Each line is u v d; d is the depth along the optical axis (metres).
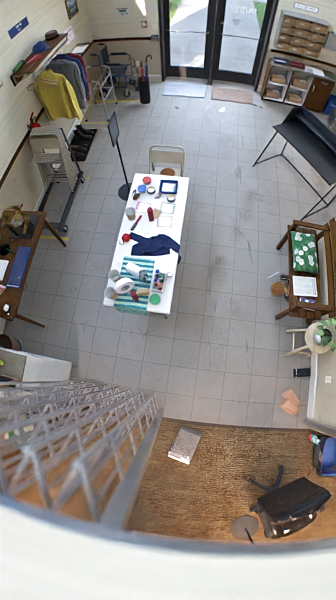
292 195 3.507
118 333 2.973
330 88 3.538
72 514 2.353
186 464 2.543
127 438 2.633
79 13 2.861
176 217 2.553
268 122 3.990
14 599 0.197
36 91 2.654
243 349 2.900
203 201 3.472
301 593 0.262
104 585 0.273
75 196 3.544
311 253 2.615
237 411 2.703
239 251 3.248
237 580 0.310
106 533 0.433
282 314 2.768
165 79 4.413
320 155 2.813
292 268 2.689
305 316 2.549
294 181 3.586
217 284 3.126
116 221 3.400
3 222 2.351
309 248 2.629
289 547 0.413
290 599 0.252
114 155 3.761
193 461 2.551
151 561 0.353
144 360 2.883
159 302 2.306
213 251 3.252
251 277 3.147
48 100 2.741
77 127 3.757
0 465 0.554
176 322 3.002
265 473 2.484
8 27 1.794
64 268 3.218
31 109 2.701
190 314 3.027
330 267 2.504
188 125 3.946
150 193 2.614
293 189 3.541
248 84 4.342
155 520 2.347
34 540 0.341
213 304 3.057
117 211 3.446
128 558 0.353
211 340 2.937
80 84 2.850
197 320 3.005
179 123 3.964
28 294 3.125
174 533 2.296
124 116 4.053
